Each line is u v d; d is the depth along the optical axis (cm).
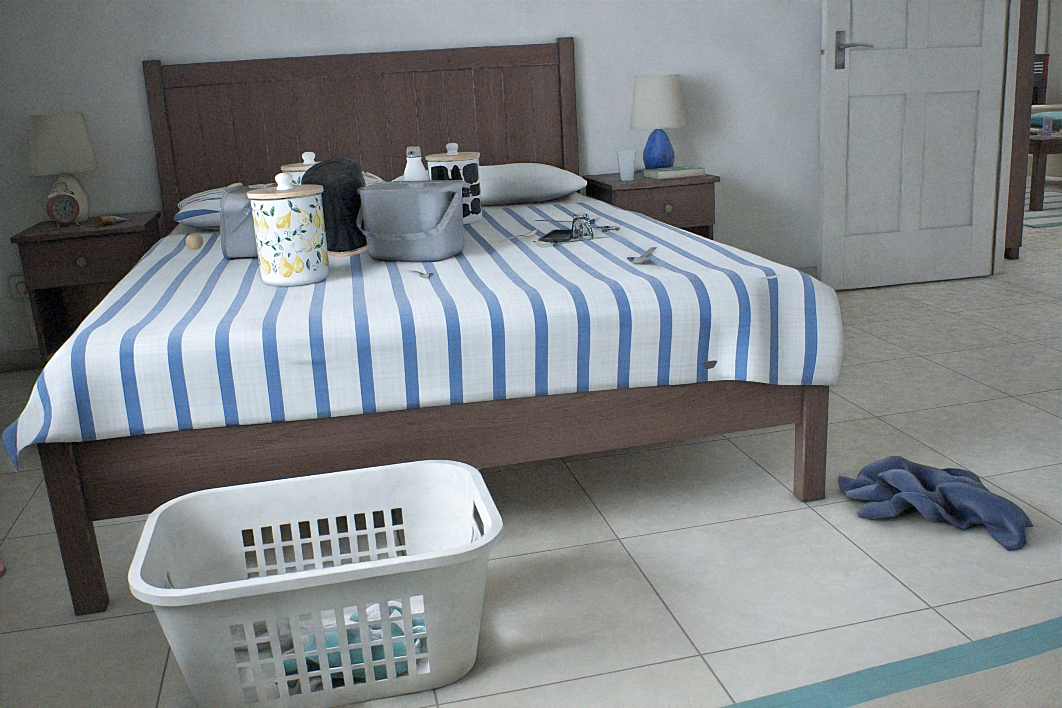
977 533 195.9
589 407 197.4
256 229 216.5
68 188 327.6
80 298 352.4
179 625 140.5
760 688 151.2
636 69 384.6
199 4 341.3
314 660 154.0
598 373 195.9
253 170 356.5
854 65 384.3
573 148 381.0
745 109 399.7
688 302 197.1
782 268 208.9
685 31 385.2
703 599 178.1
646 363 197.7
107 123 344.5
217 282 228.7
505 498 226.2
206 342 178.6
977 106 401.2
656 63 385.9
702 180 356.7
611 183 353.1
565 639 167.9
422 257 236.8
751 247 416.8
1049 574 178.3
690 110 394.3
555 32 373.4
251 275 235.0
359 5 354.2
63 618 182.3
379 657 157.1
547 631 170.7
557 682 155.9
